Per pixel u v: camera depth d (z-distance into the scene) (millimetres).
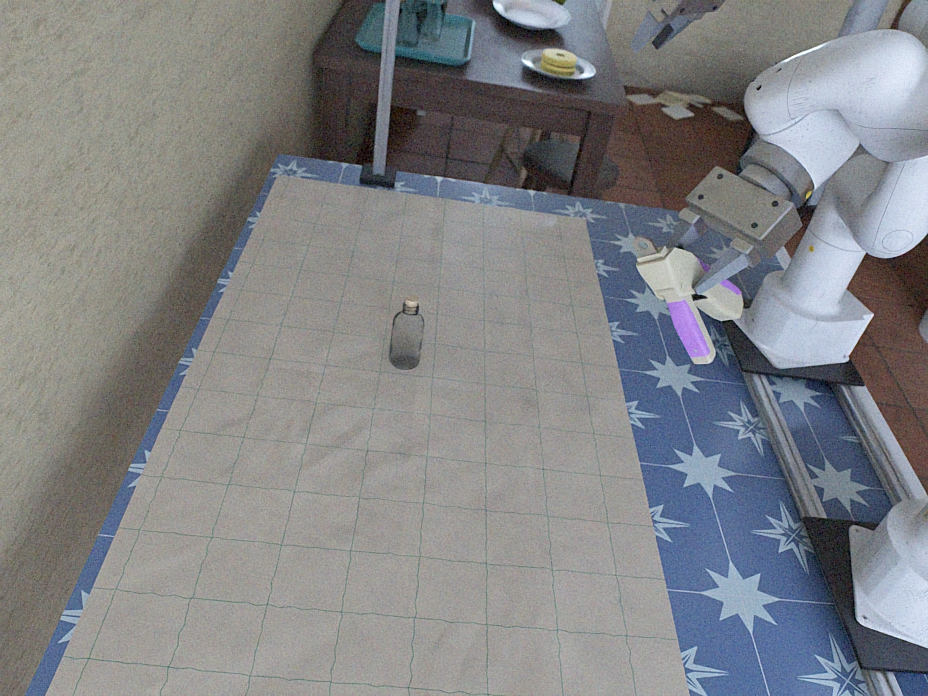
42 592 808
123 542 705
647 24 868
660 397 991
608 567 769
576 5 2450
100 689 599
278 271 1075
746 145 3362
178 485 765
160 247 1019
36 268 703
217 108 1174
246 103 1332
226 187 1286
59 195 725
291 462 810
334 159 1937
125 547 702
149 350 1035
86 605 652
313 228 1176
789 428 983
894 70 623
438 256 1168
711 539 819
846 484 918
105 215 835
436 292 1093
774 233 729
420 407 904
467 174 3064
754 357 1048
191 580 687
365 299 1055
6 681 756
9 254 653
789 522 856
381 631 676
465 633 688
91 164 783
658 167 3406
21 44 622
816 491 901
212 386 880
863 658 700
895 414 2272
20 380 703
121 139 846
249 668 633
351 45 1831
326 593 698
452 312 1063
